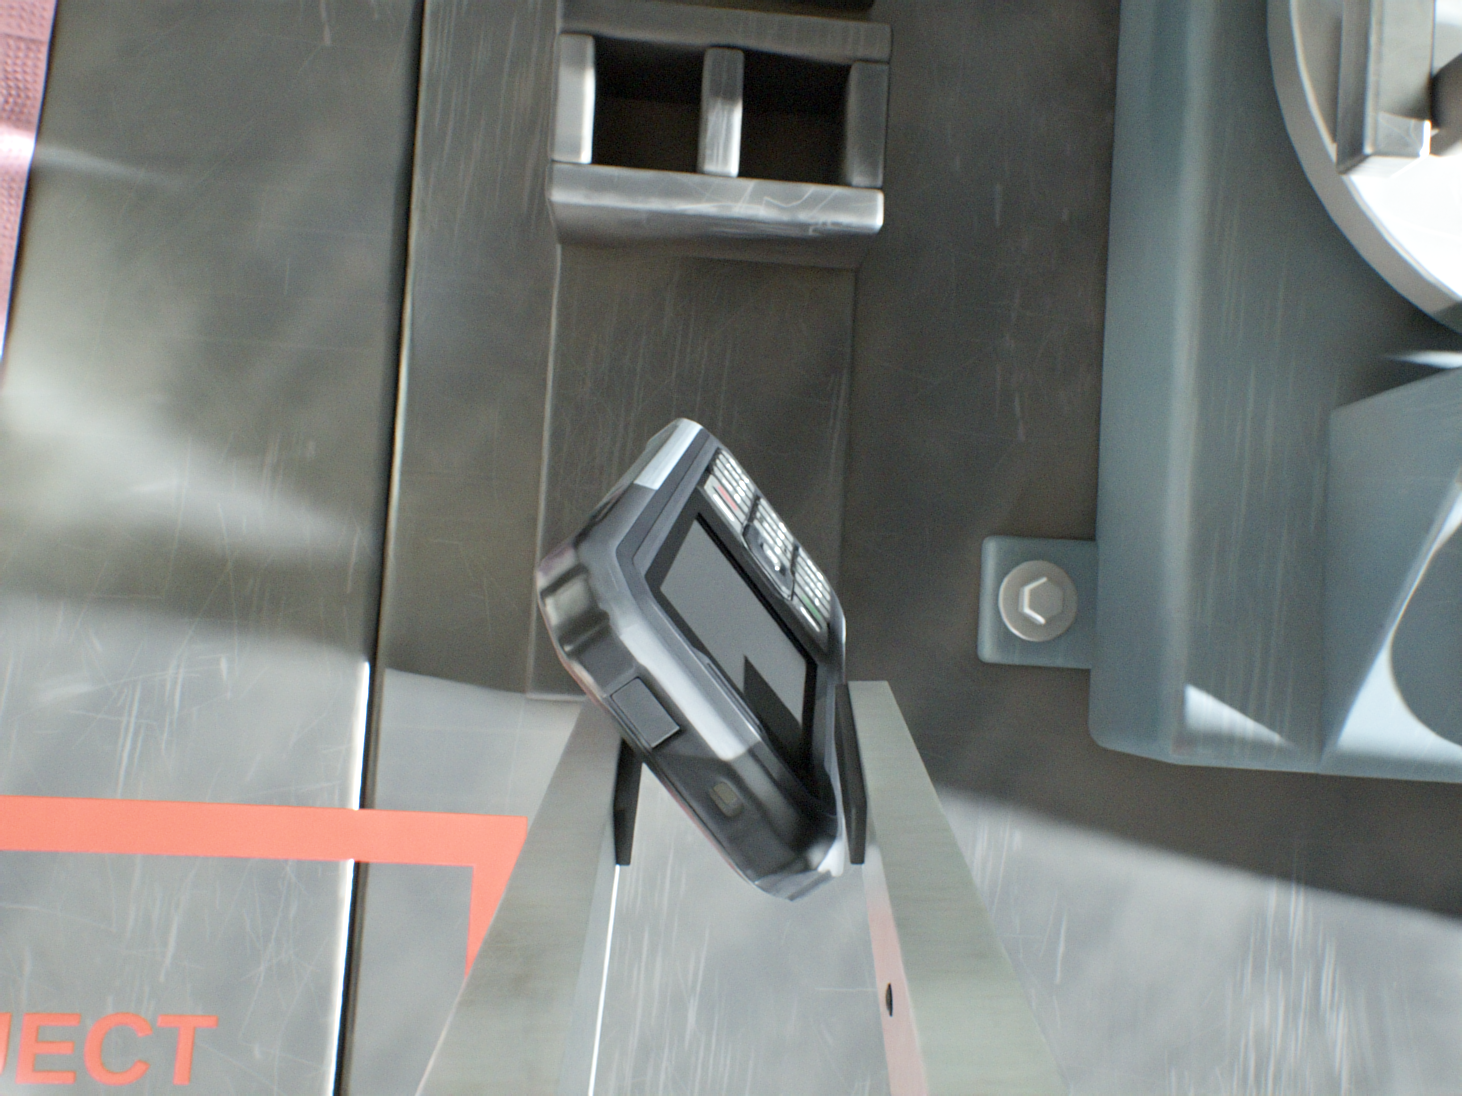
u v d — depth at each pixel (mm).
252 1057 326
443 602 336
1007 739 346
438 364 340
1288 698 295
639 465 229
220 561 333
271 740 331
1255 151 302
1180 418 299
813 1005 337
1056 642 340
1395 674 280
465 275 342
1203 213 301
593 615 163
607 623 162
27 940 323
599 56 312
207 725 330
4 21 336
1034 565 340
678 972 335
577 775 168
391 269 341
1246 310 300
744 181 301
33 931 324
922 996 127
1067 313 355
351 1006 329
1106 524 339
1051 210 356
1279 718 294
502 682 336
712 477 246
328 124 342
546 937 136
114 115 338
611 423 331
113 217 336
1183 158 305
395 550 336
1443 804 354
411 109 346
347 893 331
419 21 348
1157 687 298
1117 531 330
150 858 327
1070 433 353
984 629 340
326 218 340
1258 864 349
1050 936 343
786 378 335
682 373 333
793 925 338
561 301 332
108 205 336
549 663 326
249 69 341
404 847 331
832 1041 337
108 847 326
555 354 331
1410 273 284
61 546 330
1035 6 359
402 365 340
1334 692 291
